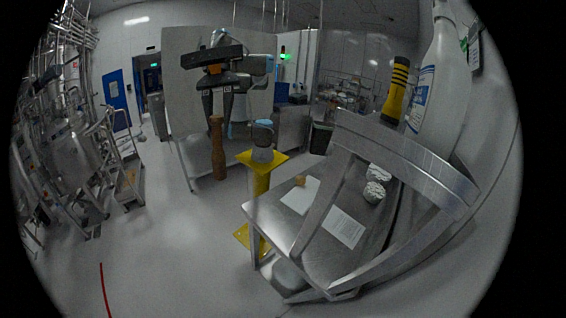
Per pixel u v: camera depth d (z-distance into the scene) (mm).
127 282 596
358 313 144
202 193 1717
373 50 4475
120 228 1036
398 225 330
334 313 222
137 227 1130
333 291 259
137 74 4100
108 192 1402
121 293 469
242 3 3664
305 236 287
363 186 647
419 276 86
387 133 113
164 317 484
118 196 1114
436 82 60
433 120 76
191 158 1943
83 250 536
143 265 814
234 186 1870
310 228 266
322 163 806
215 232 1296
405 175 106
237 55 220
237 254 1129
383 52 4134
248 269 1017
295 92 2208
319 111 2535
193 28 833
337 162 180
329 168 193
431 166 79
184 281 824
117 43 1956
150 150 2502
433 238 77
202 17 3334
